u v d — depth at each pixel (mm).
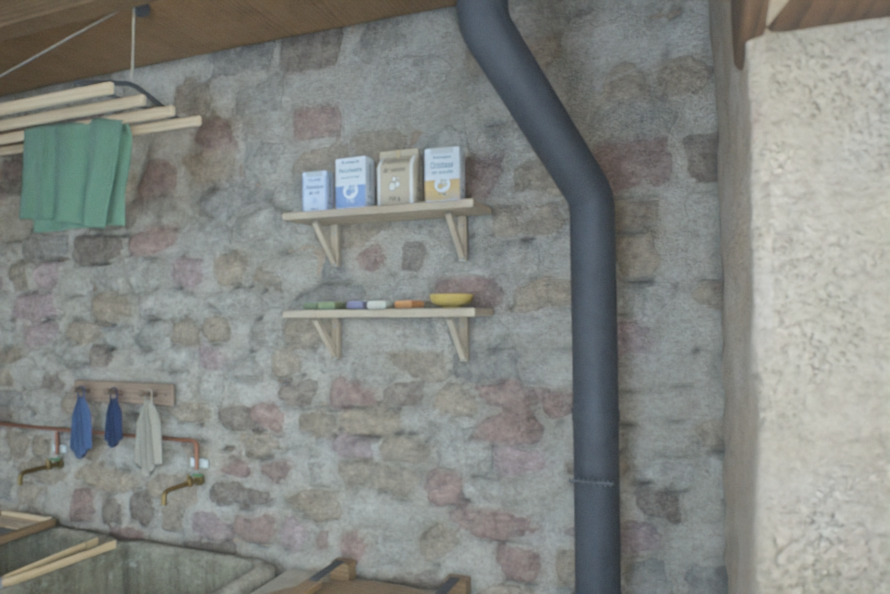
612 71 1871
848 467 682
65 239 2644
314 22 2143
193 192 2432
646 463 1822
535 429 1933
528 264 1953
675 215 1813
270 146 2288
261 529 2262
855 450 681
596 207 1700
